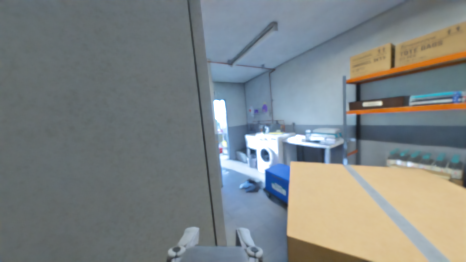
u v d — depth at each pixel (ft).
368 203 2.260
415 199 2.249
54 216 0.400
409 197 2.308
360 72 5.249
